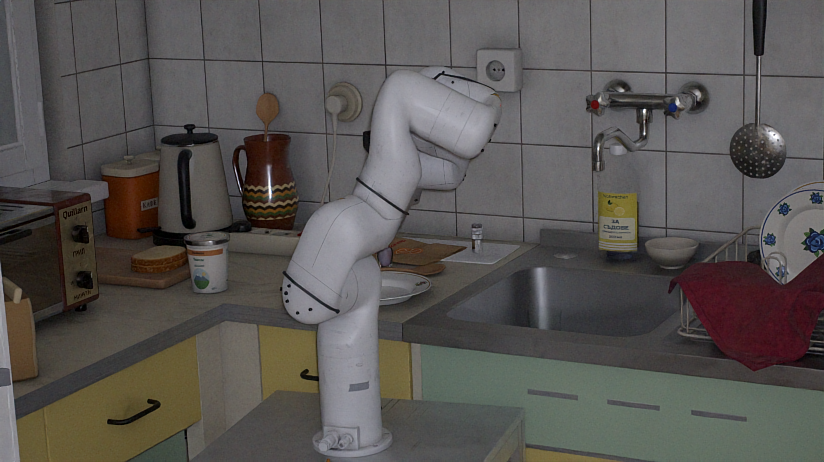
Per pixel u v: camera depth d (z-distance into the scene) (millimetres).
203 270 2953
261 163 3377
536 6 3143
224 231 3232
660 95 2989
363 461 2469
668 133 3074
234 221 3555
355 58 3356
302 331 2864
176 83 3581
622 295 3007
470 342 2678
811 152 2955
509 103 3215
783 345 2467
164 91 3601
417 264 3104
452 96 2370
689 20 3007
